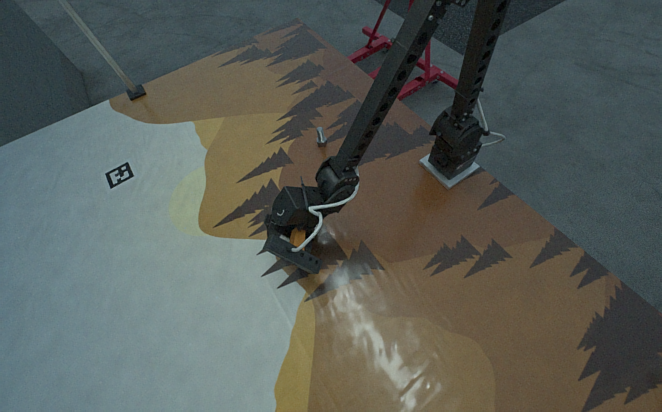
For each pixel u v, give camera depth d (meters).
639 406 0.529
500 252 0.692
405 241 0.726
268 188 0.843
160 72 2.642
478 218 0.741
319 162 0.876
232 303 0.684
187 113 1.039
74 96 2.274
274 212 0.586
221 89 1.091
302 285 0.692
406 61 0.415
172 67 2.666
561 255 0.677
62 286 0.742
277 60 1.154
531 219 0.728
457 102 0.605
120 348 0.654
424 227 0.741
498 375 0.570
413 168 0.836
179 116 1.034
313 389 0.584
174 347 0.646
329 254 0.726
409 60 0.435
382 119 0.489
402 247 0.719
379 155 0.870
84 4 3.476
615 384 0.548
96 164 0.949
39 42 2.223
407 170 0.834
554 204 1.665
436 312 0.637
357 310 0.653
